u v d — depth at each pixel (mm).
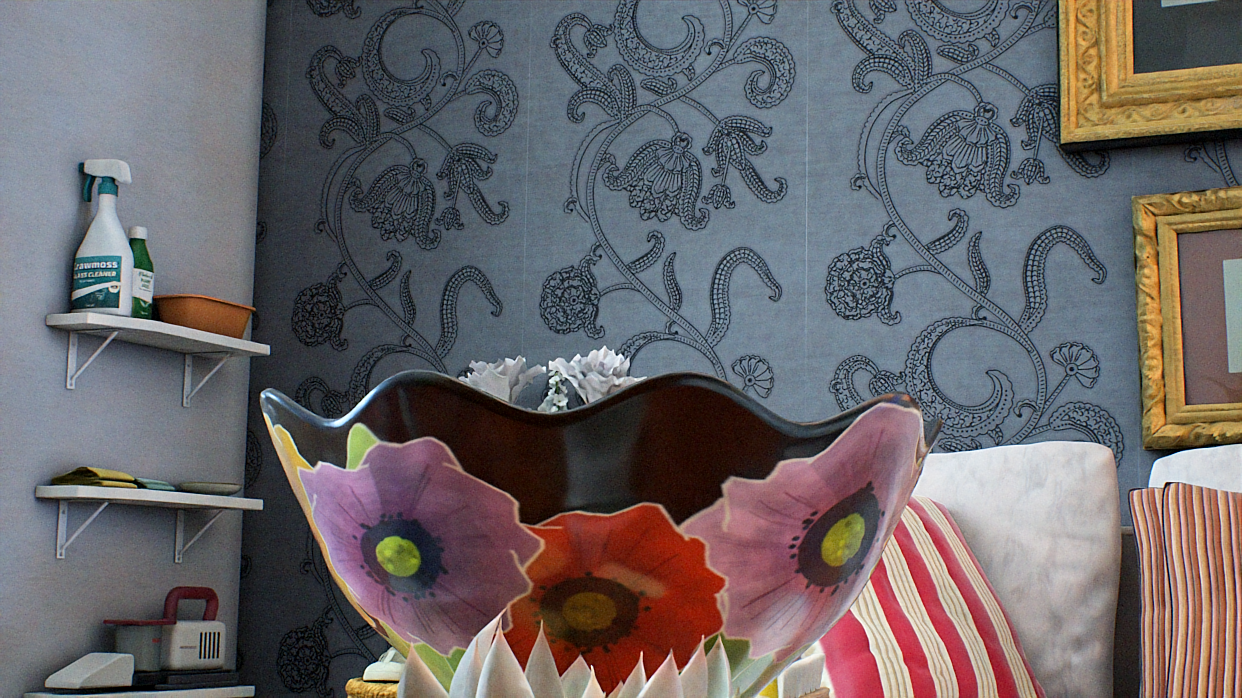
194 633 3116
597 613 702
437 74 3364
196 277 3328
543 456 680
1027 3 2898
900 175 2952
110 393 3106
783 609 729
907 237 2933
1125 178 2795
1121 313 2772
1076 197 2824
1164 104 2756
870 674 2094
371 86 3424
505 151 3279
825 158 3012
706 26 3138
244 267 3459
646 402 672
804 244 3008
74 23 3061
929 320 2900
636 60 3188
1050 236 2834
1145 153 2787
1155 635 2251
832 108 3018
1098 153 2818
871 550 763
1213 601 2122
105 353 3098
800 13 3065
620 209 3164
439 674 760
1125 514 2731
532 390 3192
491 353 3238
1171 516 2196
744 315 3038
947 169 2919
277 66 3525
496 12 3326
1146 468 2726
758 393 3009
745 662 742
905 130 2958
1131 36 2798
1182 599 2151
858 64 3008
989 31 2919
